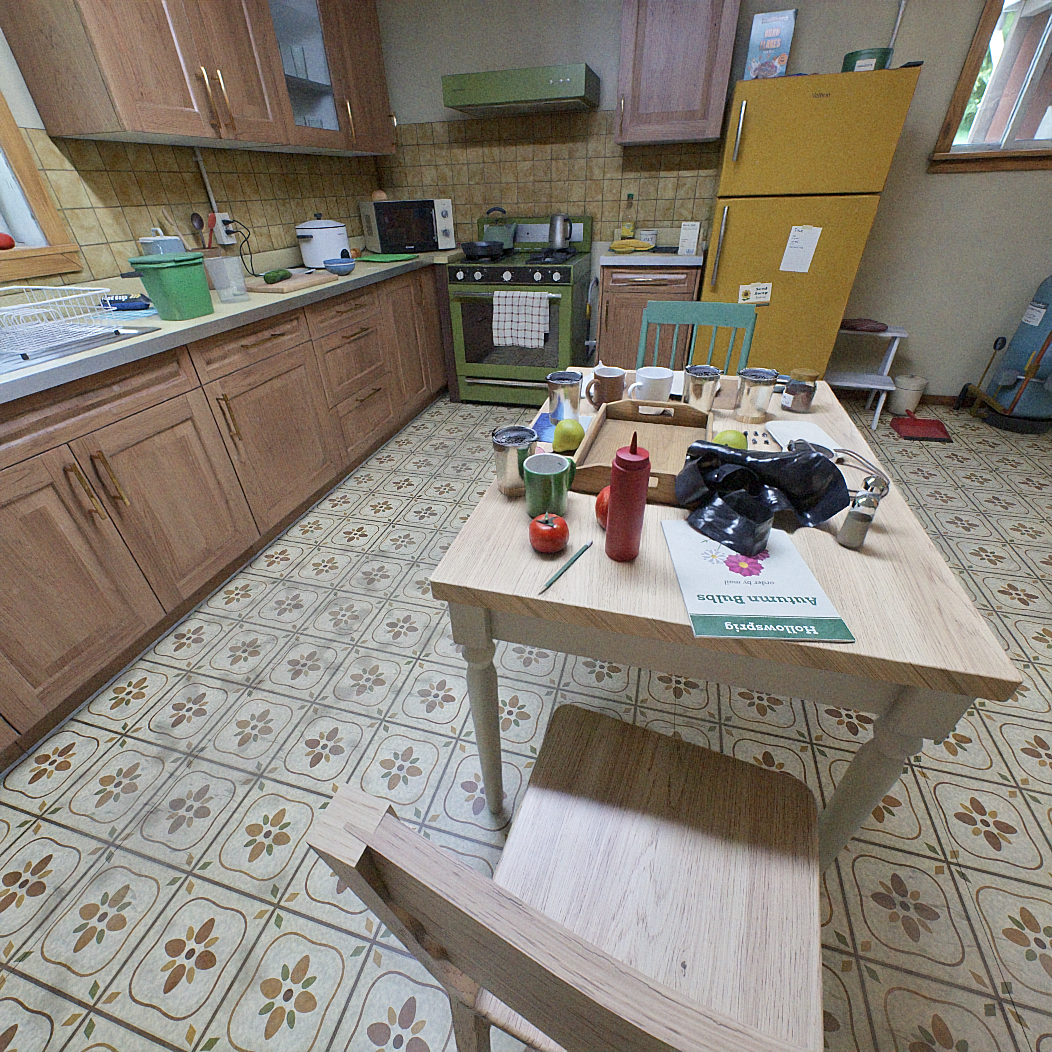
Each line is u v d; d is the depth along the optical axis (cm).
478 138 311.2
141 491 150.0
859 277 297.2
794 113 216.9
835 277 244.5
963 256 279.4
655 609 69.5
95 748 136.7
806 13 245.9
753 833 72.6
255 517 194.9
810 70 256.2
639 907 65.5
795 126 219.0
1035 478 241.9
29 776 130.6
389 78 306.8
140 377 145.6
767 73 247.0
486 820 118.4
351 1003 92.4
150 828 119.0
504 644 163.7
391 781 126.8
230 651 164.5
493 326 298.6
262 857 113.1
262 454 194.3
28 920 104.4
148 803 123.9
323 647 164.8
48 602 130.0
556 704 144.2
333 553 207.5
